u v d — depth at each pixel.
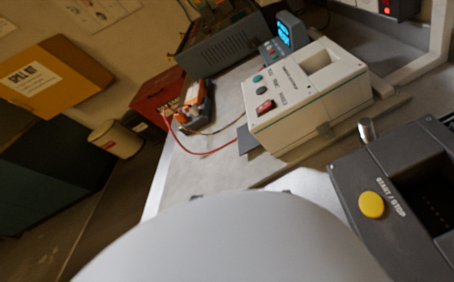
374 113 0.333
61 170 1.817
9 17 1.565
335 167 0.217
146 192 1.759
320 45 0.387
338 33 0.606
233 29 0.669
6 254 1.913
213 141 0.450
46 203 1.862
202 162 0.414
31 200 1.795
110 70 1.993
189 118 0.509
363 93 0.321
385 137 0.219
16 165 1.581
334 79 0.296
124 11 1.761
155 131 2.205
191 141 0.484
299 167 0.329
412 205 0.218
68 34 1.736
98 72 1.865
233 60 0.729
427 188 0.224
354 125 0.331
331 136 0.331
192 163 0.424
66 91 1.724
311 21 0.759
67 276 1.445
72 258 1.549
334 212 0.261
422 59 0.364
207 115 0.512
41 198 1.816
